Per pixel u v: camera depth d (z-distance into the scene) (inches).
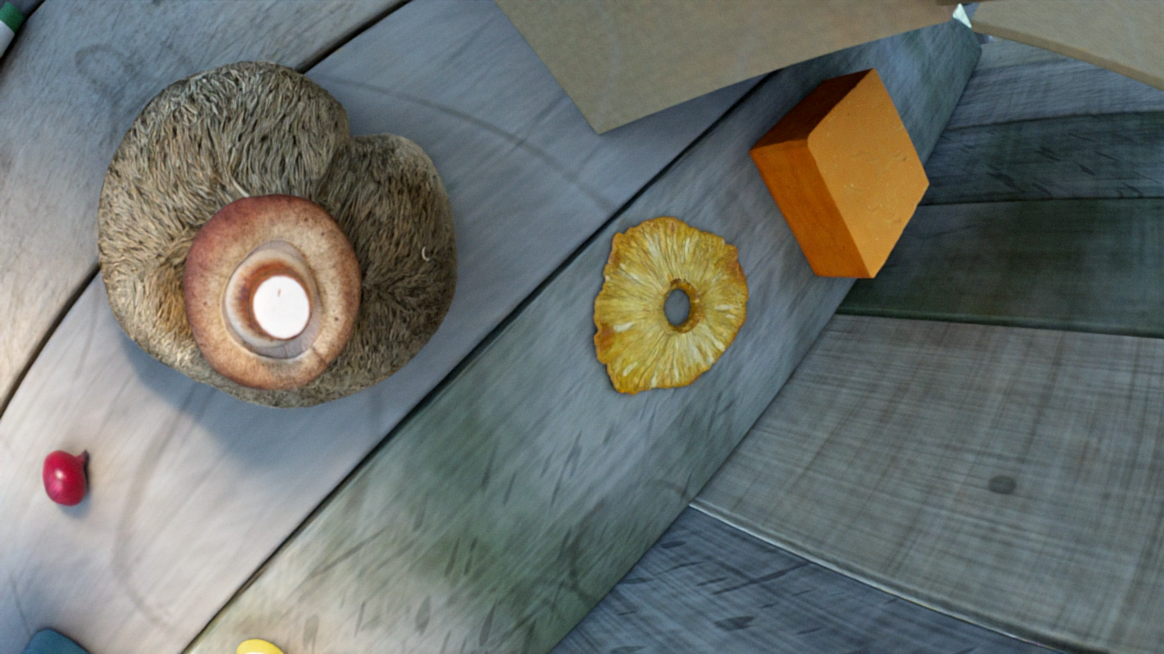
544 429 10.27
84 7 5.67
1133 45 2.97
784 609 8.64
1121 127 10.21
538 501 10.27
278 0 7.60
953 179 14.85
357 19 8.31
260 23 7.51
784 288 12.82
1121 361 6.82
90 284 6.48
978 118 16.18
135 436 6.91
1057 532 5.93
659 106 8.69
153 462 7.06
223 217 4.77
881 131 11.98
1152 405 5.71
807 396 12.62
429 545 9.35
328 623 8.45
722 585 9.96
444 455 9.45
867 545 8.56
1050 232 10.35
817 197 11.46
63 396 6.19
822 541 9.30
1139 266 7.52
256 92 5.89
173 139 5.37
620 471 11.04
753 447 12.49
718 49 6.97
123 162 5.24
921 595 7.18
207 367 6.05
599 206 10.58
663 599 10.53
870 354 12.22
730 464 12.53
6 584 4.99
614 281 10.69
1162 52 2.74
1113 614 4.13
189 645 7.41
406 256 7.00
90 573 6.21
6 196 5.35
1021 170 12.71
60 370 6.16
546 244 10.15
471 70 9.33
